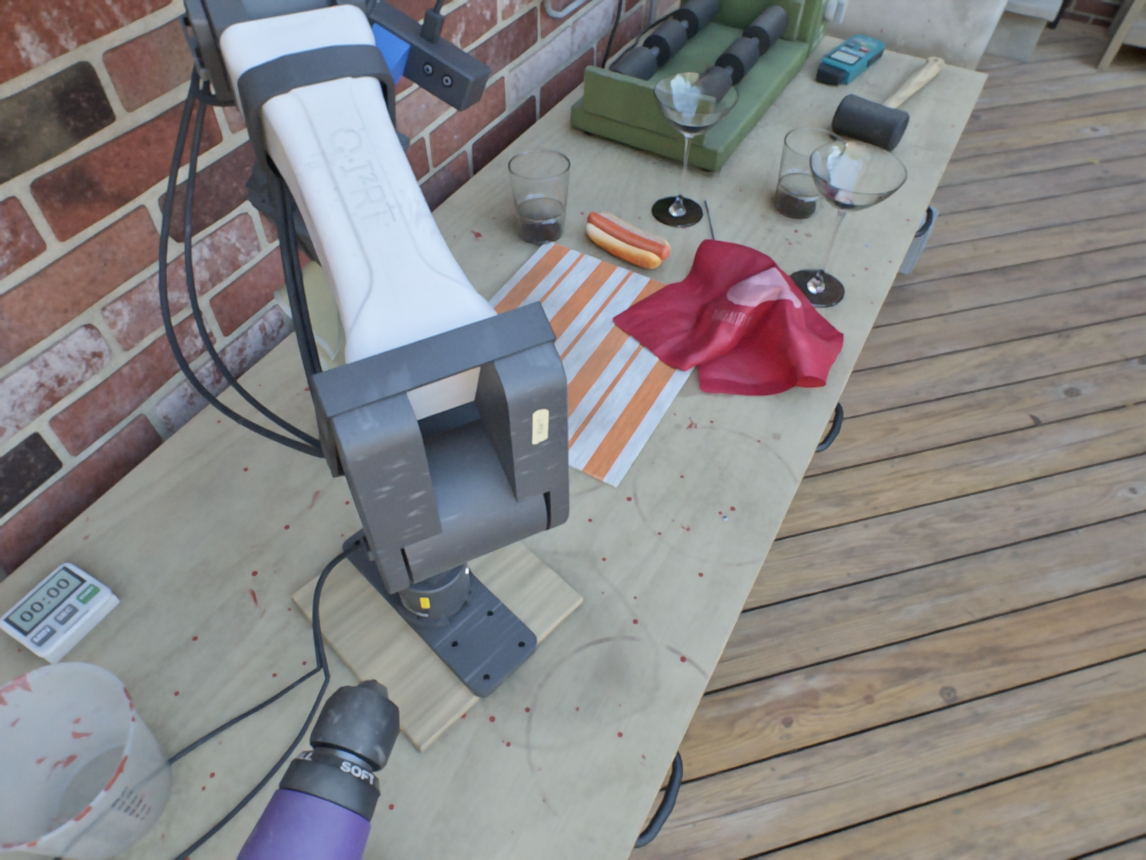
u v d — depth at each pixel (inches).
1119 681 61.64
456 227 41.93
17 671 25.94
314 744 16.74
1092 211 102.52
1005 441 77.24
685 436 32.73
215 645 26.58
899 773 56.97
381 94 13.51
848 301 38.37
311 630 26.97
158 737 24.61
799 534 70.42
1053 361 84.56
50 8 24.27
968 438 77.46
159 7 27.34
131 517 29.86
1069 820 55.08
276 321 38.96
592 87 44.78
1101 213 102.25
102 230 28.85
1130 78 126.34
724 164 46.17
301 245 22.67
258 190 20.64
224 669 26.05
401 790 23.67
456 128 46.00
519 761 24.24
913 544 69.51
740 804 55.50
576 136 48.03
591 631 27.05
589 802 23.50
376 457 11.15
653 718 25.14
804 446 32.45
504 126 50.68
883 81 52.97
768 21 49.29
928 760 57.59
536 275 39.17
